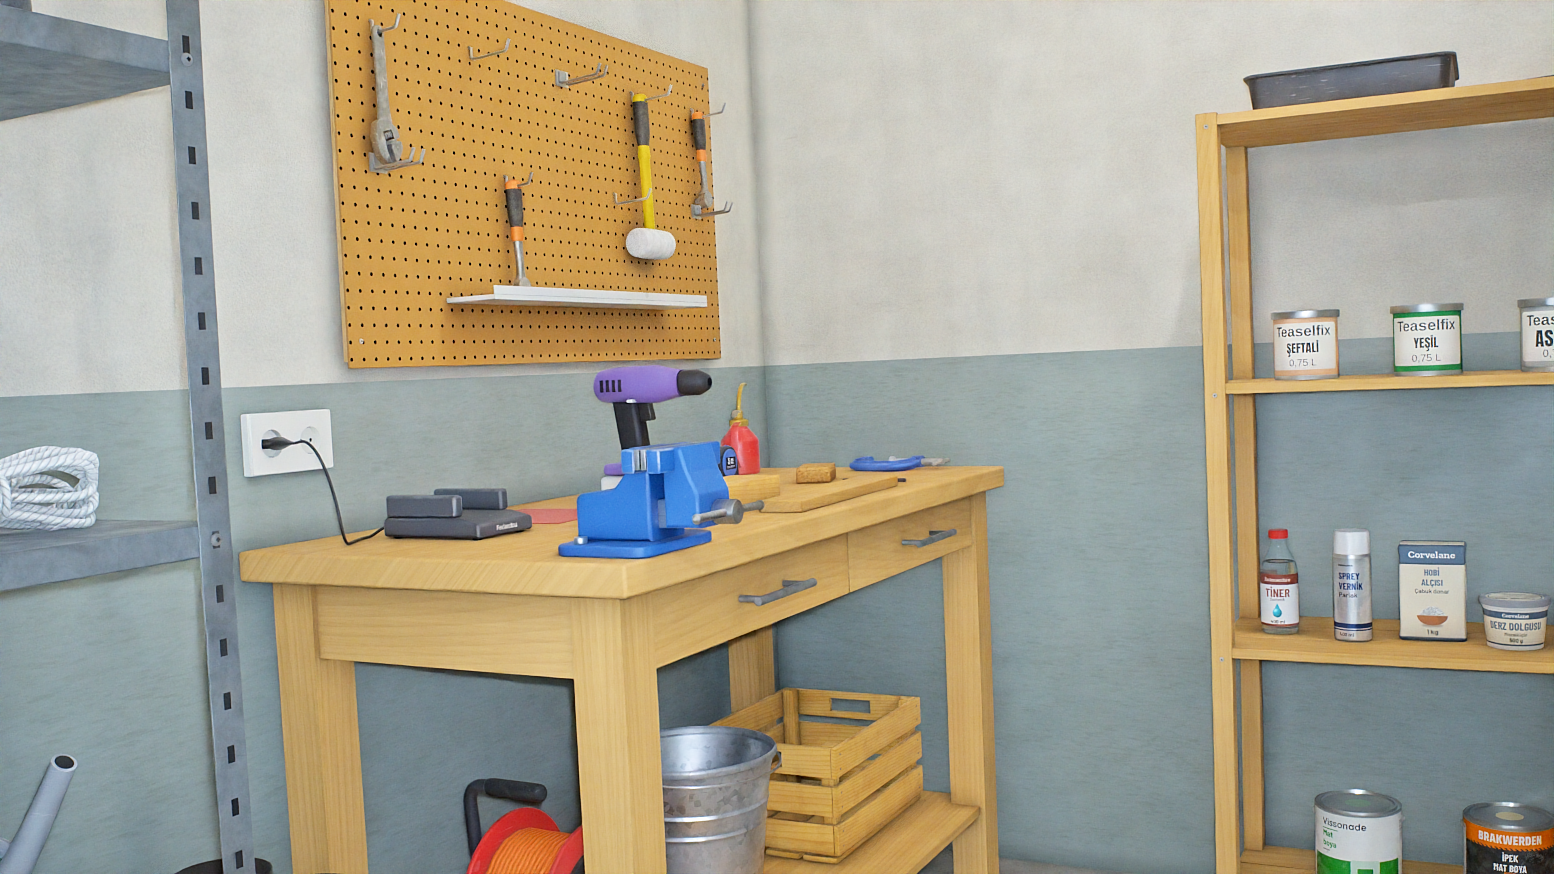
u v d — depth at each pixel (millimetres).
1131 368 2837
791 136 3159
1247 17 2685
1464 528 2568
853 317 3118
